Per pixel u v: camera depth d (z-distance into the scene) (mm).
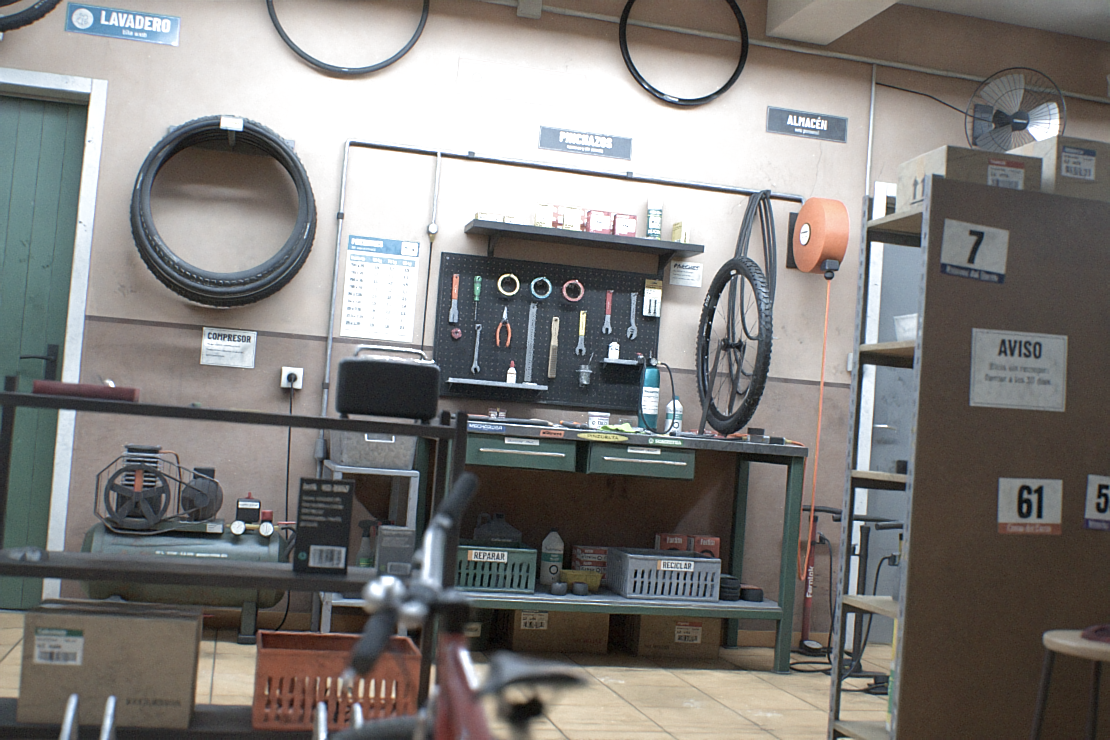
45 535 5085
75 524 4966
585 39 5532
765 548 5664
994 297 3458
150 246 4754
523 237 5363
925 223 3442
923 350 3402
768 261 5708
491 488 5373
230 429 5121
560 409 5455
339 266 5246
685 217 5619
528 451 4769
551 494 5435
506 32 5447
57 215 5134
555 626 5113
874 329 5817
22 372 5083
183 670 3058
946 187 3432
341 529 3270
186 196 5106
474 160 5397
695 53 5654
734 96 5693
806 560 5274
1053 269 3506
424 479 5223
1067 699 3478
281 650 3120
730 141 5682
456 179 5376
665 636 5189
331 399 5222
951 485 3409
